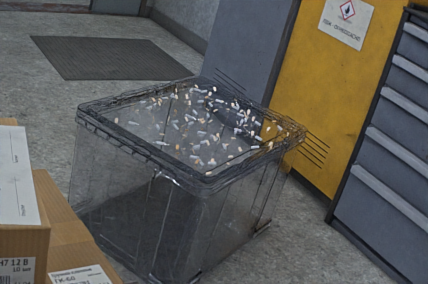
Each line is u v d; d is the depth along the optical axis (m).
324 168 1.818
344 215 1.702
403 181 1.511
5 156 0.622
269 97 2.027
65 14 3.164
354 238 1.694
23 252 0.533
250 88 2.061
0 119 0.699
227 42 2.158
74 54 2.569
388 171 1.555
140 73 2.554
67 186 1.585
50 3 3.301
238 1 2.088
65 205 0.811
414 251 1.480
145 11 3.488
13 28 2.722
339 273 1.536
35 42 2.595
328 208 1.870
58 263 0.691
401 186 1.517
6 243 0.518
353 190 1.669
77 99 2.138
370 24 1.623
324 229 1.738
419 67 1.441
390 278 1.568
